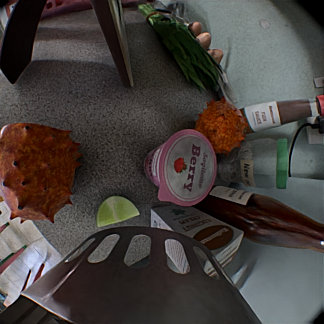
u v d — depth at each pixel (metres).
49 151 0.051
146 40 0.126
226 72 0.194
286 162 0.080
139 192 0.141
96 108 0.113
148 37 0.127
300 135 0.110
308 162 0.106
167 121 0.151
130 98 0.128
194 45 0.099
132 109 0.130
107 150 0.123
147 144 0.142
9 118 0.062
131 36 0.114
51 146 0.052
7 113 0.059
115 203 0.114
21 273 0.395
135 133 0.135
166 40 0.117
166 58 0.145
